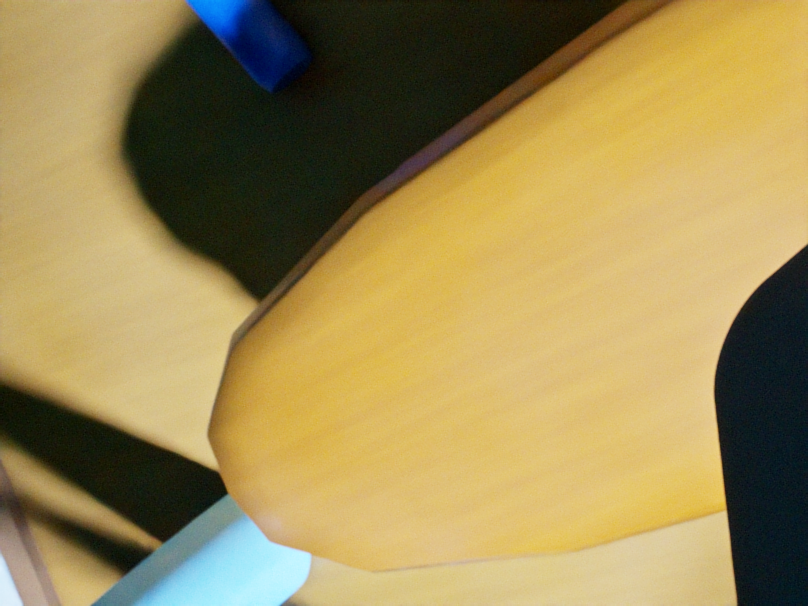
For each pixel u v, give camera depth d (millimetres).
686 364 198
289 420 230
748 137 185
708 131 187
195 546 295
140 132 296
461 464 218
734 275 191
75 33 296
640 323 199
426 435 219
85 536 338
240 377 232
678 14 184
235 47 269
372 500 228
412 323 214
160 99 292
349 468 228
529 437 212
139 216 303
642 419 203
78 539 340
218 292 300
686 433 201
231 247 295
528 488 215
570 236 199
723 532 268
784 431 88
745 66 182
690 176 189
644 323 198
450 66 262
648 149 191
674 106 187
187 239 300
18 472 341
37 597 347
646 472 206
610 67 190
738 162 186
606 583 282
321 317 221
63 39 297
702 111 186
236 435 236
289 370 227
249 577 297
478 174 203
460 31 259
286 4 273
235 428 235
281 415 230
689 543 271
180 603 285
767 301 94
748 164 186
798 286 92
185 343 308
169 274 304
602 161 194
